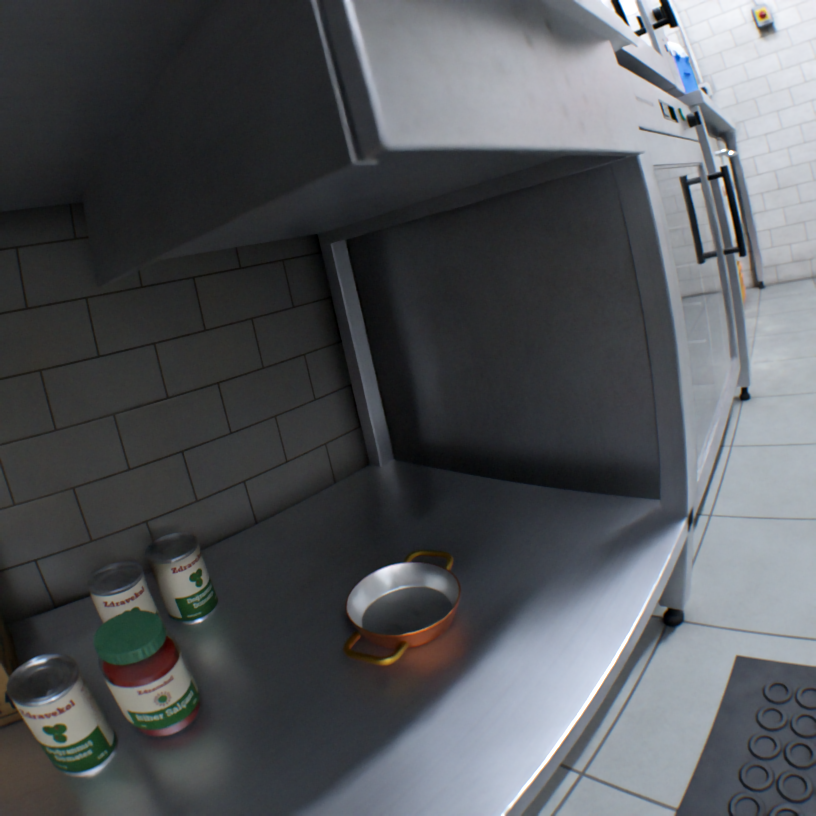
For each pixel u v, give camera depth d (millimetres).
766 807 164
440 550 601
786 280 1871
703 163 1011
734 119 2005
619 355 638
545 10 372
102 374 728
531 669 338
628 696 390
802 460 674
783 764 194
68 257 732
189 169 365
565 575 464
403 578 535
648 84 730
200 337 846
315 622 497
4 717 314
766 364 1167
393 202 653
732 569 520
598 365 667
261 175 285
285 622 506
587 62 412
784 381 1014
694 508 563
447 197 712
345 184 414
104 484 687
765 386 1044
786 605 392
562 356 716
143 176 453
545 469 752
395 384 1031
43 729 263
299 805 234
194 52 336
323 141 236
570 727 254
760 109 1882
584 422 690
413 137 216
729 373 890
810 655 297
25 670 313
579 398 696
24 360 658
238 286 913
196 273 866
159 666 348
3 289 659
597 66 432
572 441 709
